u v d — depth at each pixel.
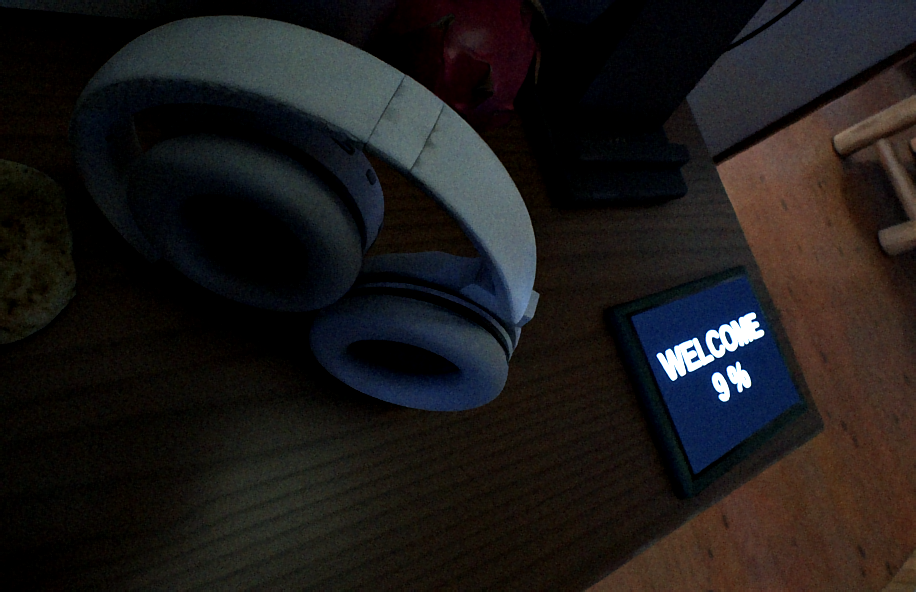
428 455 0.286
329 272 0.179
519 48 0.301
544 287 0.369
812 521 1.974
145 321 0.237
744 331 0.456
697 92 0.782
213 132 0.163
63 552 0.199
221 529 0.227
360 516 0.258
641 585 1.480
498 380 0.212
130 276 0.240
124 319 0.233
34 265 0.210
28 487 0.200
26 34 0.249
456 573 0.273
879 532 2.182
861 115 3.738
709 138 0.994
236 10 0.190
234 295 0.219
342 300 0.218
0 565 0.189
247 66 0.137
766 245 2.454
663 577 1.529
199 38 0.144
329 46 0.144
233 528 0.229
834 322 2.558
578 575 0.310
